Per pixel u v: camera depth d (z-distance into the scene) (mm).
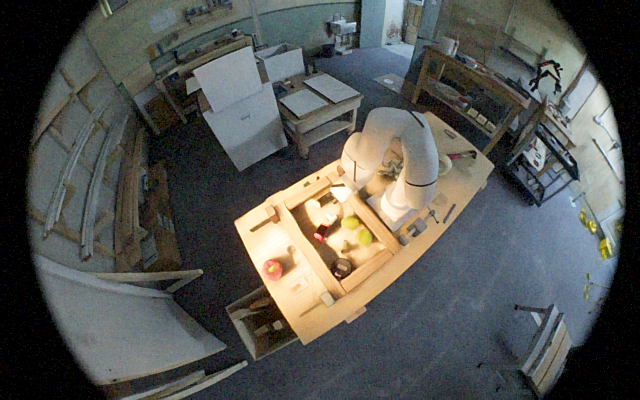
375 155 483
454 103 1946
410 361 974
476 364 844
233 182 1824
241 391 871
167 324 831
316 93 1626
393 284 1291
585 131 967
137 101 1885
